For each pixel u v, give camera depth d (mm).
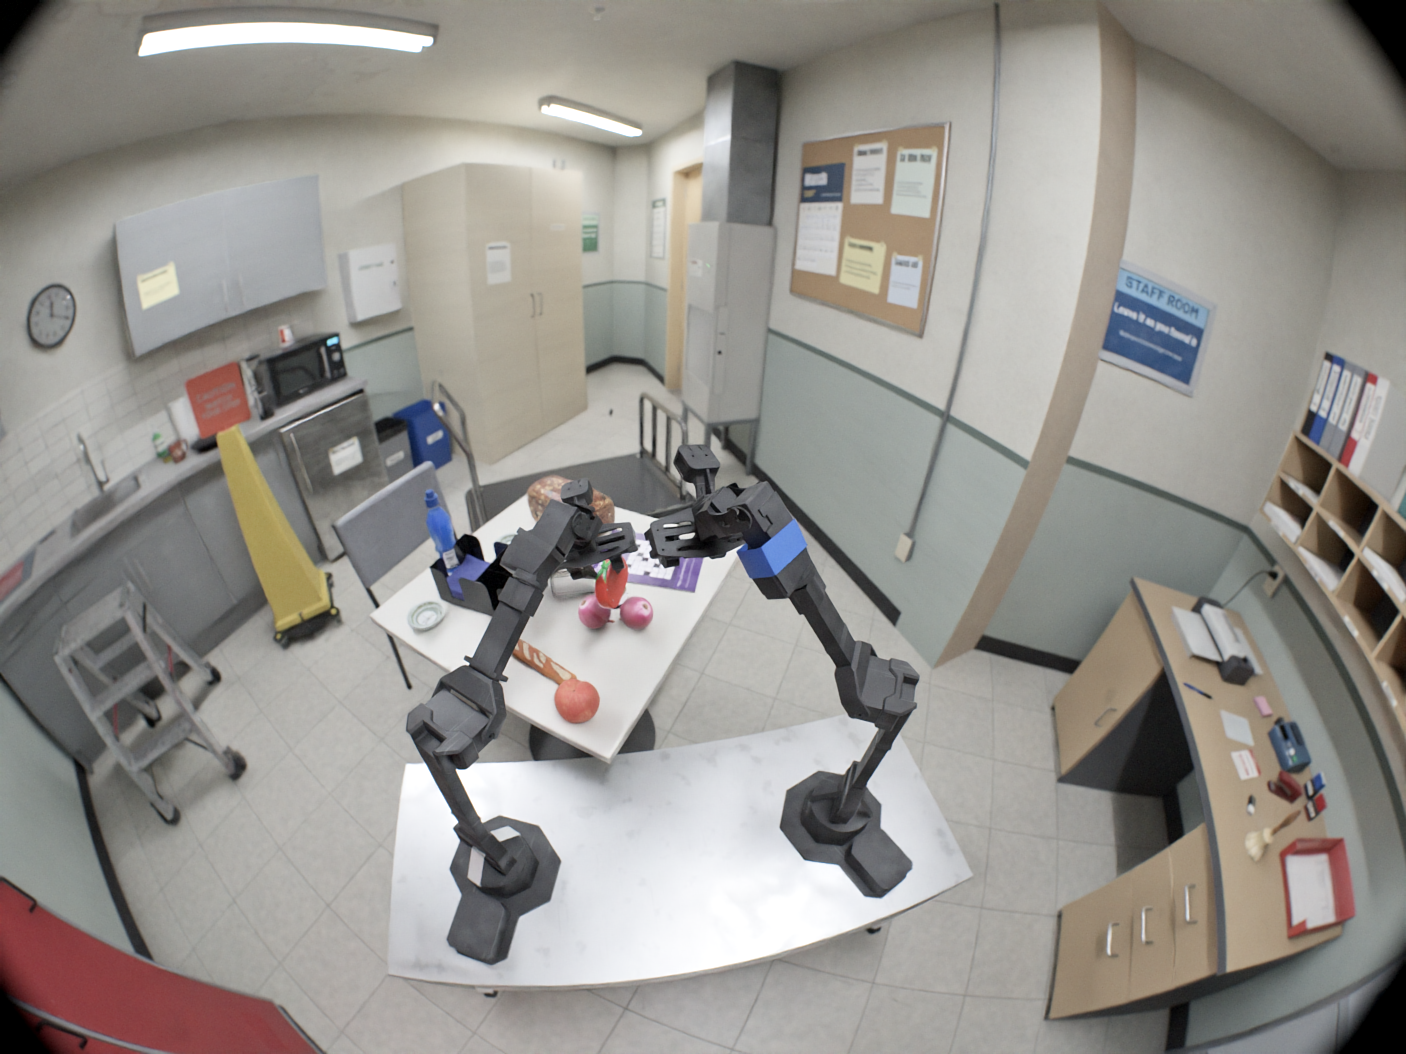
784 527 510
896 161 1416
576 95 2280
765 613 2128
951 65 994
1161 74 508
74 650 601
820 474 2464
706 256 2426
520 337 3081
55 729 571
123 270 796
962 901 1014
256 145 1263
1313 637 586
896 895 652
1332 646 486
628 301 5028
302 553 1750
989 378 1364
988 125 1001
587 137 3569
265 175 1417
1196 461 1103
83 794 585
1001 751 1472
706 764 910
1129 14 386
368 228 2217
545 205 2803
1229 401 937
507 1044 653
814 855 730
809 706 1704
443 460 3175
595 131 3349
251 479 1388
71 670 578
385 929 854
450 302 2626
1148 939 462
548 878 671
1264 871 302
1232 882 335
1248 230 615
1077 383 1175
